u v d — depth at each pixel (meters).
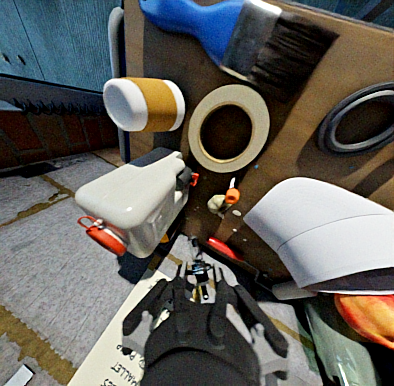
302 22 0.103
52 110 0.329
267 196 0.187
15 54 1.368
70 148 0.503
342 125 0.134
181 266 0.180
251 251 0.306
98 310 0.224
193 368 0.055
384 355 0.282
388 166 0.137
